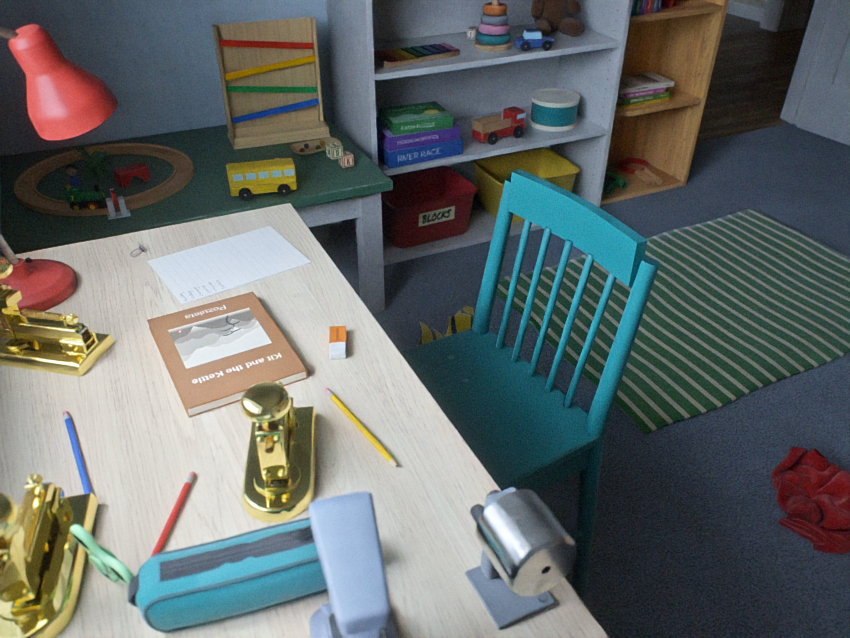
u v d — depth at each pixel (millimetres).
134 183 1972
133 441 830
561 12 2447
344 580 495
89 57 2103
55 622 633
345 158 2050
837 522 1539
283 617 650
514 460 1116
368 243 2103
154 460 806
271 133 2189
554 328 2169
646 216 2795
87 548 650
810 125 3494
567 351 2077
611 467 1725
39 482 692
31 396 893
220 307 1028
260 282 1110
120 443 827
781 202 2895
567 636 636
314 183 1980
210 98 2304
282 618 649
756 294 2335
